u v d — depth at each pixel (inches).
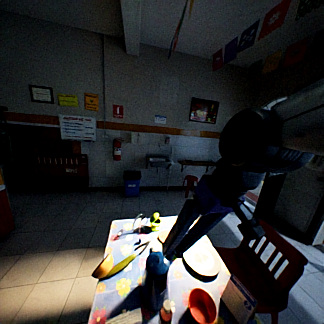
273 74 98.76
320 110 4.22
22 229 66.99
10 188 97.97
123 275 25.27
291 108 4.99
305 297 48.94
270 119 5.48
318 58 74.43
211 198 8.63
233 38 78.06
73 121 94.10
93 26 78.86
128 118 101.67
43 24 77.85
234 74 109.10
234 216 94.22
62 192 104.64
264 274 37.35
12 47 77.84
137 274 25.66
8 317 37.45
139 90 97.90
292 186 84.09
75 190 108.22
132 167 112.79
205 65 102.55
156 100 102.24
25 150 93.27
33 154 92.07
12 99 84.37
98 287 23.06
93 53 86.37
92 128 97.85
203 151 122.59
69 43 82.57
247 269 40.94
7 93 83.07
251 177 7.57
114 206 92.89
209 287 24.61
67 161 98.30
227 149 7.34
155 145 111.62
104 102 94.65
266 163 6.19
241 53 91.44
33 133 91.46
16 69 80.85
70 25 79.80
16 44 77.84
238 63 104.34
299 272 29.81
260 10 59.44
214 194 8.72
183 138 115.03
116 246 31.16
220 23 68.38
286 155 5.90
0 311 38.45
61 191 105.98
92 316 19.54
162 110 105.22
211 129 118.45
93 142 100.99
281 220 89.56
